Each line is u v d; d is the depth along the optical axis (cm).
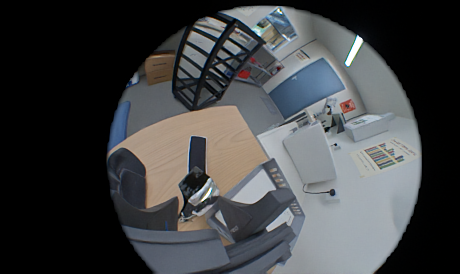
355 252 10.2
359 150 54.6
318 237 26.8
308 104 194.4
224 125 25.8
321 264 14.7
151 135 9.6
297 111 222.1
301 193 55.1
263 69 147.2
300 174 56.5
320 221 33.8
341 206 32.7
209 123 22.1
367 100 83.6
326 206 39.4
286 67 160.4
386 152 27.1
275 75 189.4
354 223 20.4
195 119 19.0
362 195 27.4
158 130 11.0
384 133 37.2
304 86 173.7
